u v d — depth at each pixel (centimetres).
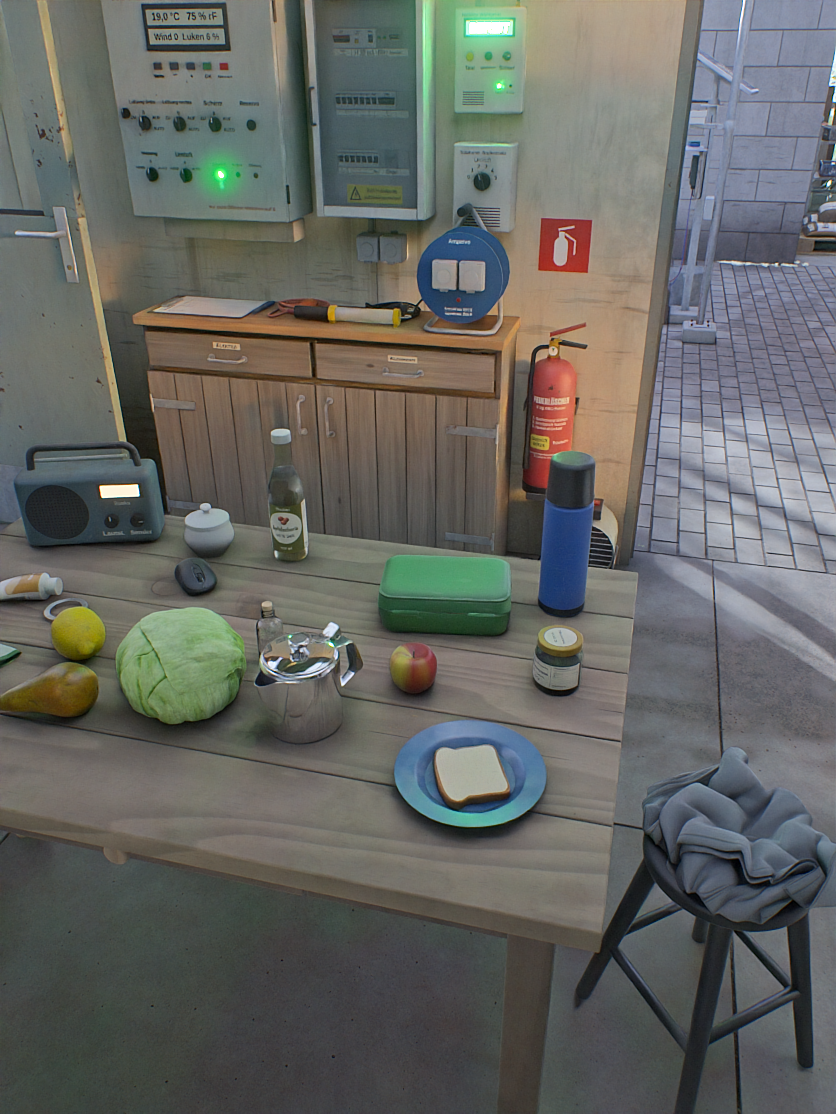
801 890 123.2
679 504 350.8
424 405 266.8
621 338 270.5
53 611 144.9
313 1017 161.7
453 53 245.0
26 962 171.6
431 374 261.6
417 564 143.5
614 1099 149.0
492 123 250.9
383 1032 159.2
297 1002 164.3
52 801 107.6
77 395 295.4
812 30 686.4
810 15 682.1
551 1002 164.3
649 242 255.6
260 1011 162.7
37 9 238.7
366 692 126.2
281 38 239.8
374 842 101.9
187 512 308.1
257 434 286.1
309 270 284.7
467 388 260.9
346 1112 147.1
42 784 110.1
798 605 284.7
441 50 245.3
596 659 133.3
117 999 164.8
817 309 628.5
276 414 280.9
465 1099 148.9
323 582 153.1
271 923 179.3
